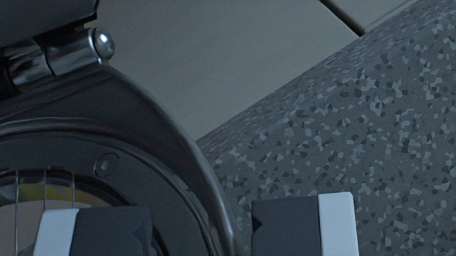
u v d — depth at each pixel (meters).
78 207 0.607
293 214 0.163
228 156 0.425
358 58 0.441
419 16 0.446
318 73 0.450
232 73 0.674
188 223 0.177
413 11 0.455
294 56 0.638
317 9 0.698
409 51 0.430
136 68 0.815
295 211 0.164
